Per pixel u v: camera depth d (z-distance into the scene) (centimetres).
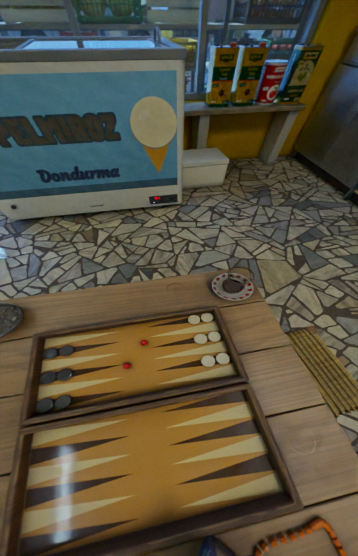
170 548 25.9
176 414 33.9
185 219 139.2
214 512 27.2
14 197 114.7
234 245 124.4
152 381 36.9
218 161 144.3
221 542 26.2
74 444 31.5
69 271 111.5
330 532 26.3
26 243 124.2
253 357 40.1
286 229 133.7
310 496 28.8
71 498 28.1
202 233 130.8
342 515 27.7
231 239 127.6
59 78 72.5
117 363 38.7
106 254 119.4
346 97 135.6
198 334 41.6
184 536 24.7
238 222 137.7
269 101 139.1
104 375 37.4
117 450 31.1
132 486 28.8
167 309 46.2
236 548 26.0
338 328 92.8
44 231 130.9
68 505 27.7
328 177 168.2
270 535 26.6
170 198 135.0
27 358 39.7
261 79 130.4
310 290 105.1
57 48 67.9
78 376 37.3
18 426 33.3
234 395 35.6
